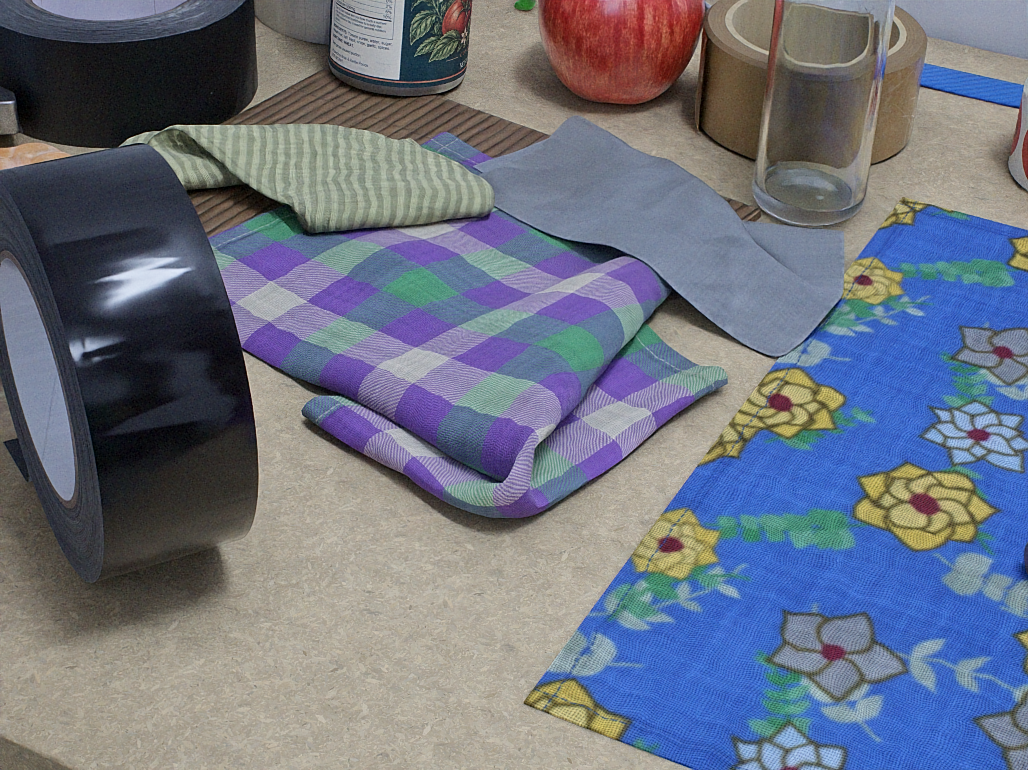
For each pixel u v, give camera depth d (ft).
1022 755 1.831
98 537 1.830
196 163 2.621
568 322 2.278
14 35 2.701
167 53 2.715
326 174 2.606
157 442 1.773
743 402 2.302
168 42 2.706
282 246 2.511
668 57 2.846
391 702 1.864
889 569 2.051
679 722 1.851
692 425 2.260
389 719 1.845
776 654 1.935
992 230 2.658
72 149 2.764
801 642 1.951
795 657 1.932
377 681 1.888
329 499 2.121
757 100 2.749
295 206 2.532
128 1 2.994
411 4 2.822
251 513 1.889
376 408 2.209
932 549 2.081
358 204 2.535
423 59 2.873
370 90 2.899
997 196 2.745
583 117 2.904
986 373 2.366
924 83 3.029
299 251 2.499
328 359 2.278
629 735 1.835
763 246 2.563
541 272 2.476
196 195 2.639
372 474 2.161
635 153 2.691
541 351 2.203
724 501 2.137
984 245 2.623
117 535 1.812
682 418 2.270
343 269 2.454
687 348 2.394
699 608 1.988
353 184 2.578
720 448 2.219
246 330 2.362
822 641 1.953
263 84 2.957
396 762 1.799
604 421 2.232
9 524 2.066
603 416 2.244
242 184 2.645
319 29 3.069
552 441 2.198
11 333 2.025
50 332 1.793
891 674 1.917
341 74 2.916
